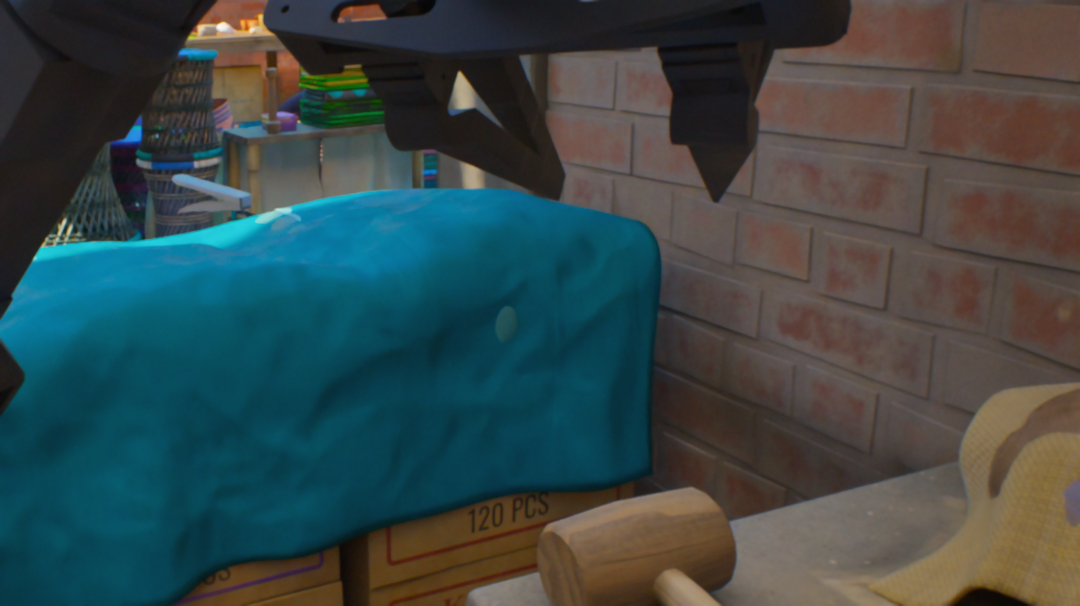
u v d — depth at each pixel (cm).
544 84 183.7
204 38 805.5
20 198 31.0
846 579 78.5
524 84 37.0
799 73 137.3
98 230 315.8
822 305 138.9
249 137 319.1
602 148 172.9
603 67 170.1
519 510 154.9
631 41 28.4
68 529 128.7
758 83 32.5
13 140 27.8
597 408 150.5
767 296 147.1
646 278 151.7
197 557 135.4
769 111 142.1
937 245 123.3
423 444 144.2
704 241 155.9
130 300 128.6
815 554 81.9
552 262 146.8
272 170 348.4
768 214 145.0
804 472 145.3
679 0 26.0
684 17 26.0
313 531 138.0
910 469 130.9
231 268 135.0
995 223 116.8
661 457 171.0
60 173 31.3
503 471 151.4
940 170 122.1
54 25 25.7
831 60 132.6
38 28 25.9
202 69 318.5
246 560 139.5
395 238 144.6
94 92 27.9
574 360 149.2
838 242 135.3
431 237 143.7
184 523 133.1
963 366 122.5
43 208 32.3
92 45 25.9
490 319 145.3
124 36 26.6
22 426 122.7
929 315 125.6
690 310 160.2
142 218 401.4
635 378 153.8
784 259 143.2
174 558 132.2
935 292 124.5
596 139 173.9
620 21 26.6
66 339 124.8
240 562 139.5
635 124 165.7
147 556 130.4
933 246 124.1
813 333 140.8
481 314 144.3
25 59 26.3
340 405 137.1
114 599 130.7
